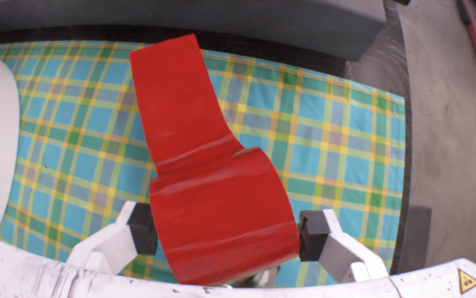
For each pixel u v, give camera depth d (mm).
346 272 92
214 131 162
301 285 184
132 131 209
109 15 205
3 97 181
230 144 155
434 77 1254
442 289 58
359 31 173
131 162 203
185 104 166
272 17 185
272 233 97
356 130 212
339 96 219
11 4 173
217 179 103
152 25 218
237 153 118
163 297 61
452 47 1327
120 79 220
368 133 212
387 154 208
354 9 155
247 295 65
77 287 59
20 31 240
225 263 95
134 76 169
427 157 1141
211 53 226
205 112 166
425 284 62
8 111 187
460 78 1268
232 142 156
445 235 1048
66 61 225
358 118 215
